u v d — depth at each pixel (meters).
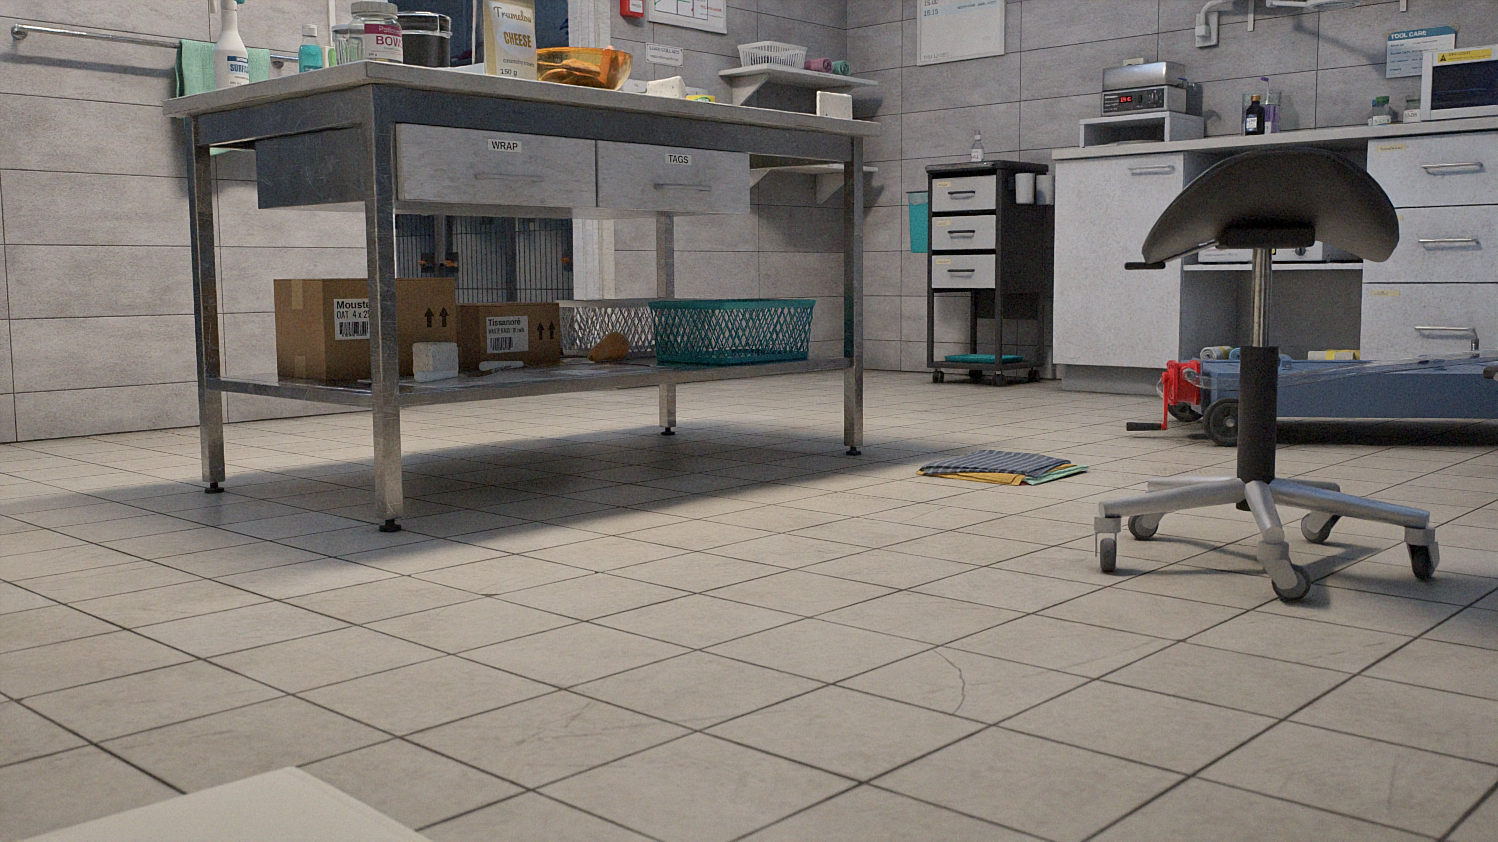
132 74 3.896
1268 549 1.836
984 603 1.844
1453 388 3.398
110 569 2.103
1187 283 4.758
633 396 4.997
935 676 1.513
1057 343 5.064
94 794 1.188
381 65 2.283
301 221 4.304
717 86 5.620
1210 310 4.907
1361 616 1.761
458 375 2.680
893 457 3.301
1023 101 5.616
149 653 1.631
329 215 4.374
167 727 1.363
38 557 2.198
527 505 2.655
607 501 2.694
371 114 2.312
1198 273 4.817
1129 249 4.839
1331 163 1.829
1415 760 1.245
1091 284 4.951
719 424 4.050
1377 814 1.123
